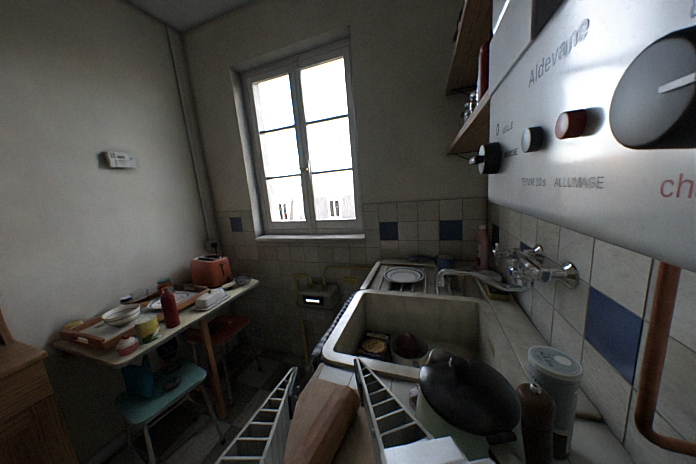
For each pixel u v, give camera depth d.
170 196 1.547
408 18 1.149
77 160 1.137
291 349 1.860
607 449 0.374
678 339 0.286
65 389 1.084
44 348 1.028
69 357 1.099
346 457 0.377
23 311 0.977
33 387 0.781
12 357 0.782
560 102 0.149
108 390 1.229
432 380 0.288
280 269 1.737
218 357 1.855
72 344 1.014
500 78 0.265
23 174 0.984
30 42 1.009
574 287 0.486
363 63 1.262
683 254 0.080
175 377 1.117
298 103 1.541
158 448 1.239
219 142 1.710
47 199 1.045
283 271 1.731
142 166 1.397
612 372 0.392
